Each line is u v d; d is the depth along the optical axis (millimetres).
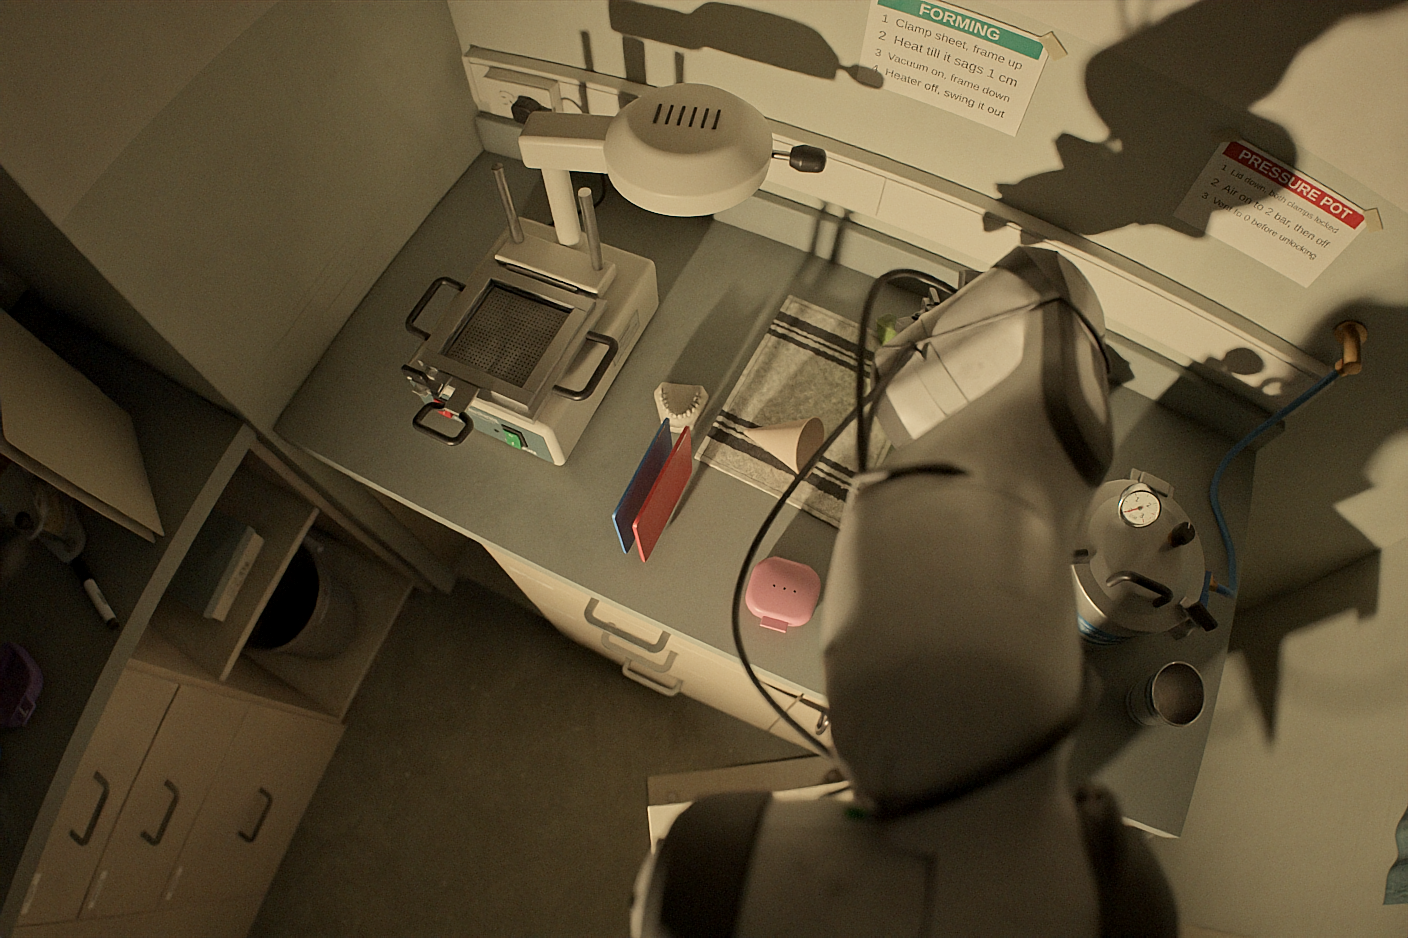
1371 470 866
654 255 1056
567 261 889
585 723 1645
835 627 284
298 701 1410
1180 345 854
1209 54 546
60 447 677
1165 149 664
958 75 710
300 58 712
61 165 498
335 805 1557
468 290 878
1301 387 793
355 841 1528
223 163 686
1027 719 228
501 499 918
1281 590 1242
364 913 1467
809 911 235
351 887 1488
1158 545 748
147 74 539
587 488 924
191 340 755
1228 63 543
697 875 250
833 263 1054
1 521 856
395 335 1008
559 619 1379
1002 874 232
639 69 893
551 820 1564
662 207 714
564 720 1647
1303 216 628
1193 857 1171
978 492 297
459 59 976
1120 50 595
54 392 712
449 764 1603
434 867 1516
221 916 1224
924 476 316
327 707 1530
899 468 328
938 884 234
